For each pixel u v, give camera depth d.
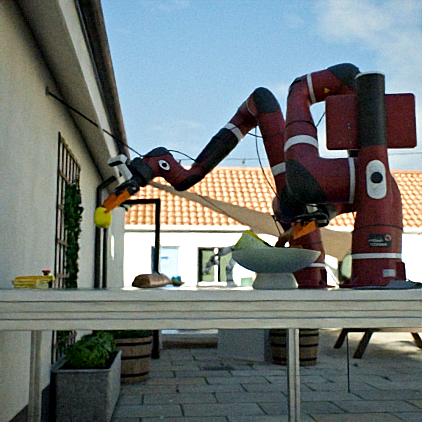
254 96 2.184
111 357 4.613
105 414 3.878
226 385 5.460
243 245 1.773
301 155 1.742
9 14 2.724
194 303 1.027
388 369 6.505
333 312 1.061
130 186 2.085
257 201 17.372
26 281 1.891
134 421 4.014
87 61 3.495
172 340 9.981
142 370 5.652
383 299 1.052
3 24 2.620
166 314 1.031
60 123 4.205
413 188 18.664
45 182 3.659
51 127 3.847
